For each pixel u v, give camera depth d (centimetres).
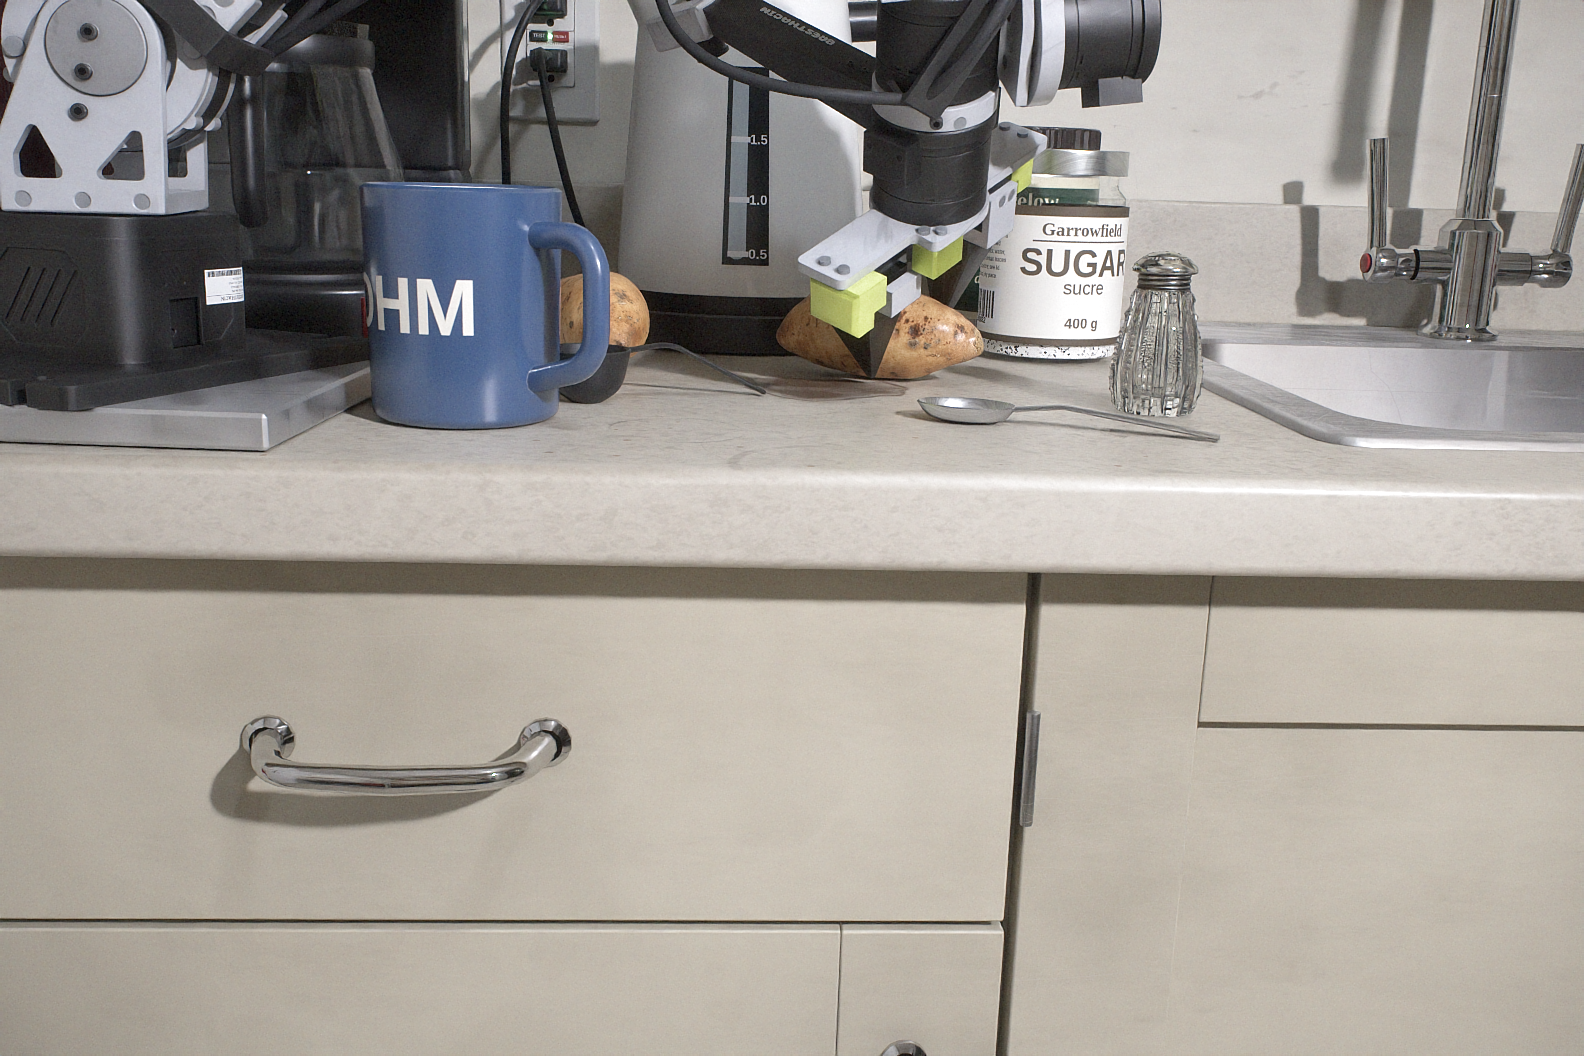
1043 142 75.4
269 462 54.6
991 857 63.6
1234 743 63.8
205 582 58.9
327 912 62.6
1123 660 61.7
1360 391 103.4
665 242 88.3
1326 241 113.5
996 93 67.1
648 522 55.6
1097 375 84.0
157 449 55.8
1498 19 102.0
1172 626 61.5
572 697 60.9
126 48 58.1
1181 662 61.9
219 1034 63.7
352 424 62.0
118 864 61.6
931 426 66.0
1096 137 99.2
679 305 88.4
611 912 63.3
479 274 59.6
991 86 66.6
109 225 58.8
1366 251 106.6
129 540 54.7
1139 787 63.2
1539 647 62.6
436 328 59.9
